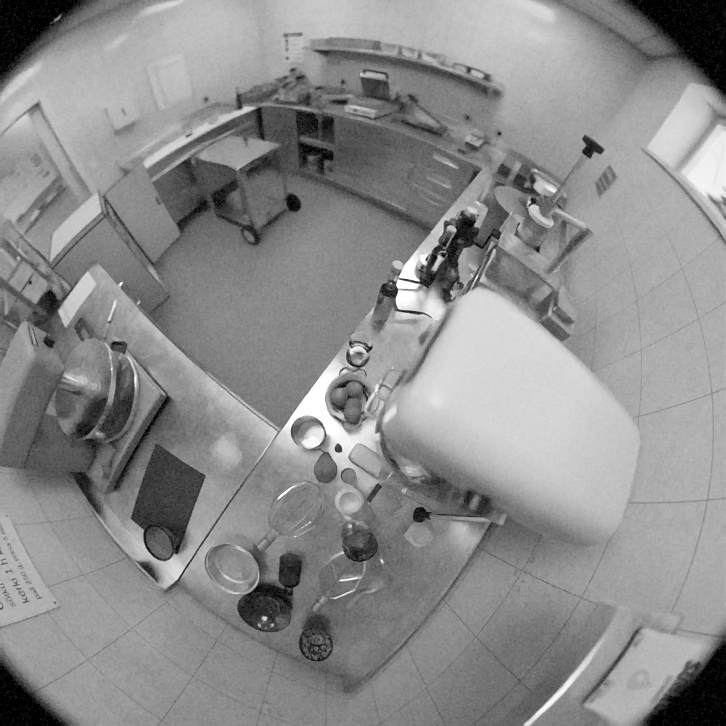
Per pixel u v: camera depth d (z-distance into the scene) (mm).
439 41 901
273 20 947
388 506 722
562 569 322
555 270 593
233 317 1857
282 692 344
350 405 729
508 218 664
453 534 711
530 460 212
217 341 1789
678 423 229
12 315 672
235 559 633
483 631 358
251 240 2030
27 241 630
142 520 622
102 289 904
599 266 738
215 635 462
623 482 206
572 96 749
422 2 550
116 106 792
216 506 683
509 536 550
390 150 1726
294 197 2075
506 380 234
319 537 686
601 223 790
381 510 721
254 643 522
